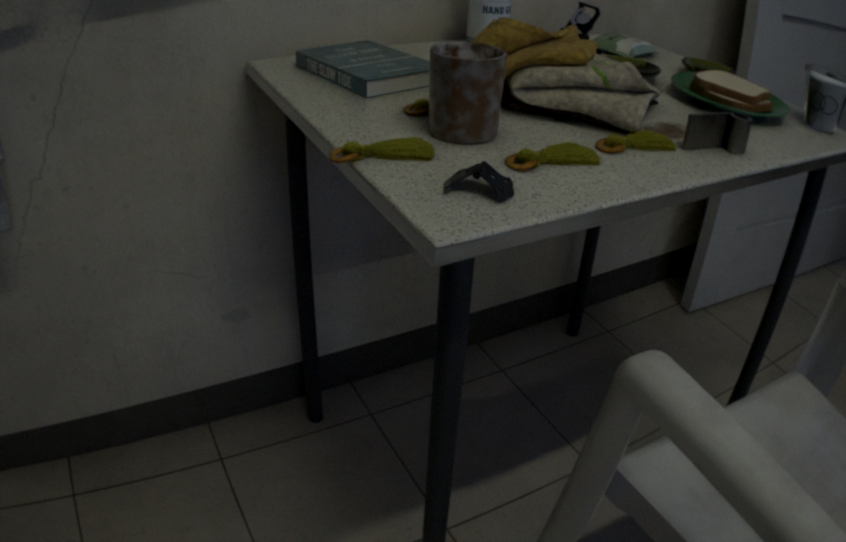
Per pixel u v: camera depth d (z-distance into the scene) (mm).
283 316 1257
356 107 777
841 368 843
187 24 902
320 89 837
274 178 1106
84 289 1019
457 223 536
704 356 1548
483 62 636
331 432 1299
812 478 684
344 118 742
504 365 1506
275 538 1062
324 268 1249
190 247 1088
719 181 658
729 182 668
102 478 1123
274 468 1204
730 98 868
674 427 538
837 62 1494
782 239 1741
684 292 1703
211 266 1127
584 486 674
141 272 1062
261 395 1326
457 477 1213
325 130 707
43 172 889
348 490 1172
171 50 909
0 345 971
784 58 1391
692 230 1804
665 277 1847
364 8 1030
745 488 460
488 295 1508
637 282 1784
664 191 618
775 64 1388
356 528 1097
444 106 668
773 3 1269
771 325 1042
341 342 1362
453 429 712
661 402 554
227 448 1237
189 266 1104
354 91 826
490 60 639
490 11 1016
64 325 1027
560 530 726
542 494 1180
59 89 843
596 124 770
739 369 1504
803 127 861
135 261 1047
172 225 1052
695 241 1840
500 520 1126
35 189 894
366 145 643
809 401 806
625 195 600
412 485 1192
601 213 584
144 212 1014
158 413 1218
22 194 885
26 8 750
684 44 1426
